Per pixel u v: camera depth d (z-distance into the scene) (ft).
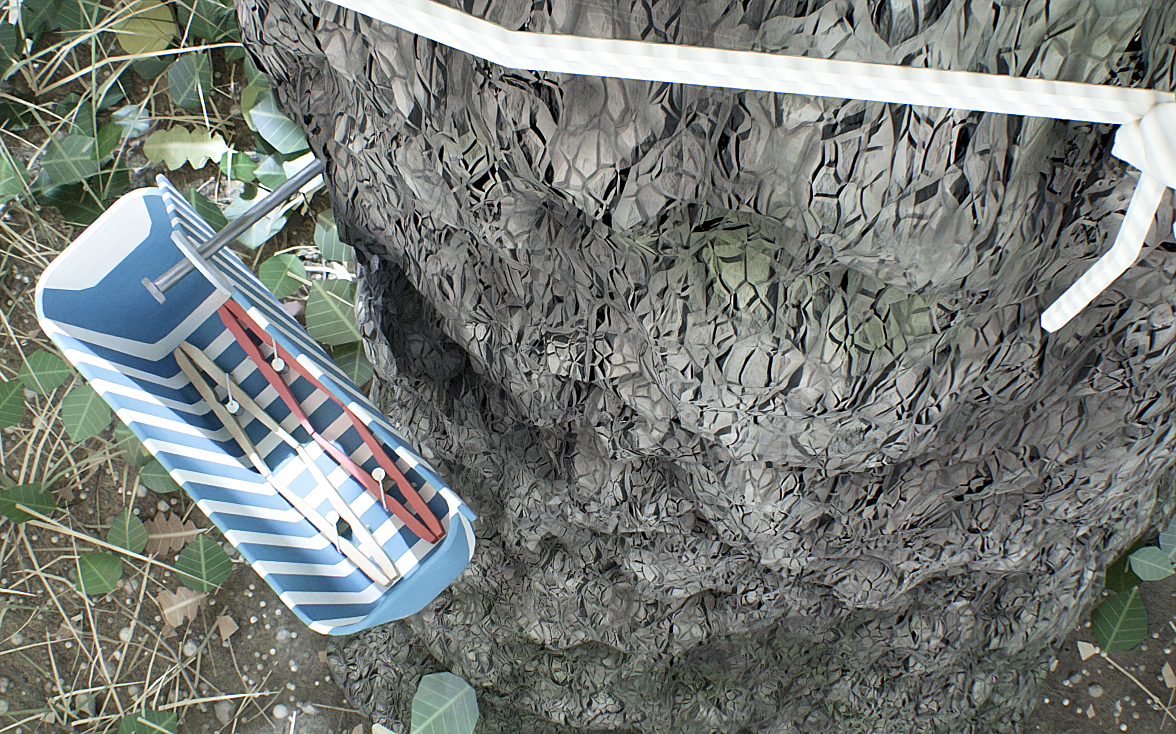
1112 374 2.087
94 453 5.549
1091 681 5.455
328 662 5.472
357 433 3.210
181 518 5.566
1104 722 5.431
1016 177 1.509
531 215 1.944
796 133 1.455
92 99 5.778
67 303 2.932
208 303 3.260
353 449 3.207
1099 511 2.969
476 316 2.582
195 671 5.458
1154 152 1.016
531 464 3.353
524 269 2.277
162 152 5.699
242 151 5.773
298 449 3.176
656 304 1.916
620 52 1.033
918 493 2.617
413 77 1.613
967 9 1.256
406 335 3.056
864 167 1.447
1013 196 1.544
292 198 5.752
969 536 2.872
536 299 2.318
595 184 1.621
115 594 5.520
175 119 5.691
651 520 3.085
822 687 4.542
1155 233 1.601
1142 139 1.021
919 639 4.034
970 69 1.310
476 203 1.852
